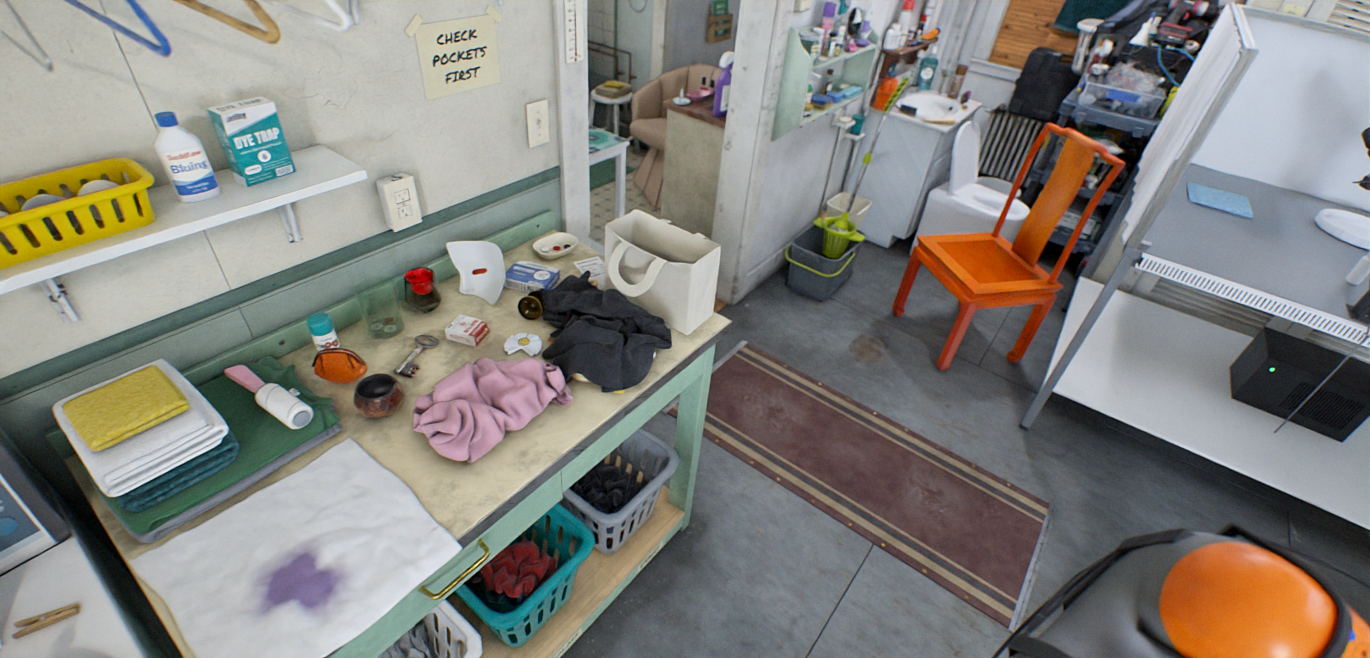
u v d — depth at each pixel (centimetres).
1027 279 265.6
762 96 245.8
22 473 86.9
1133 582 57.1
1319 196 250.7
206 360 117.7
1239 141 257.4
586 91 165.0
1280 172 254.6
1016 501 224.7
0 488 85.3
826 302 318.4
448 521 101.1
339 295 134.9
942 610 189.5
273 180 104.6
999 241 290.7
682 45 426.4
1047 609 61.2
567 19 148.9
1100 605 58.7
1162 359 264.0
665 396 147.2
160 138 90.8
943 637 182.8
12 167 85.2
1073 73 398.6
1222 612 47.5
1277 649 44.4
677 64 431.1
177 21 92.9
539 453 113.8
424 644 148.5
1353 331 173.8
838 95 278.1
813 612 186.0
